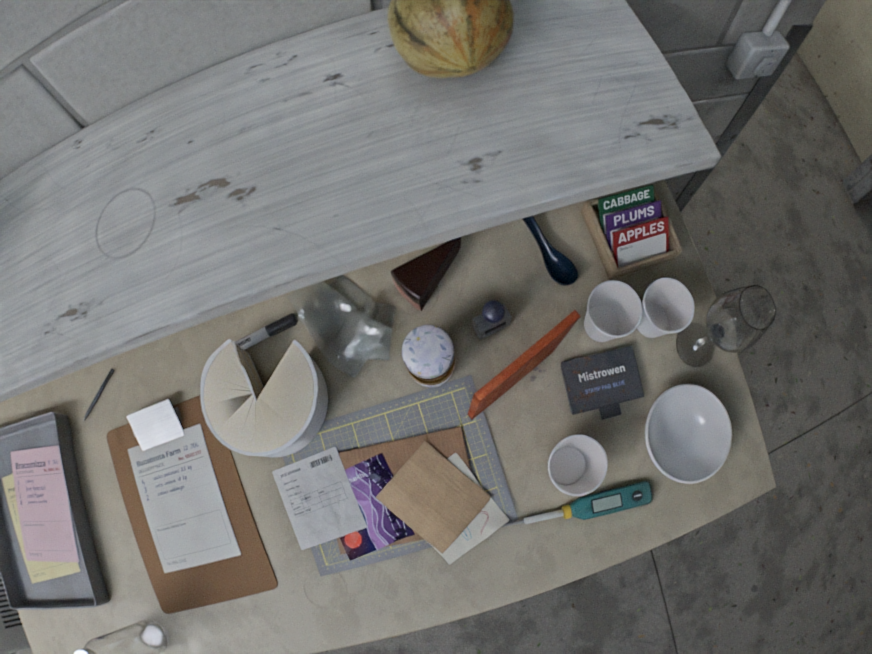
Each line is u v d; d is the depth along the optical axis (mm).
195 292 418
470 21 375
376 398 878
